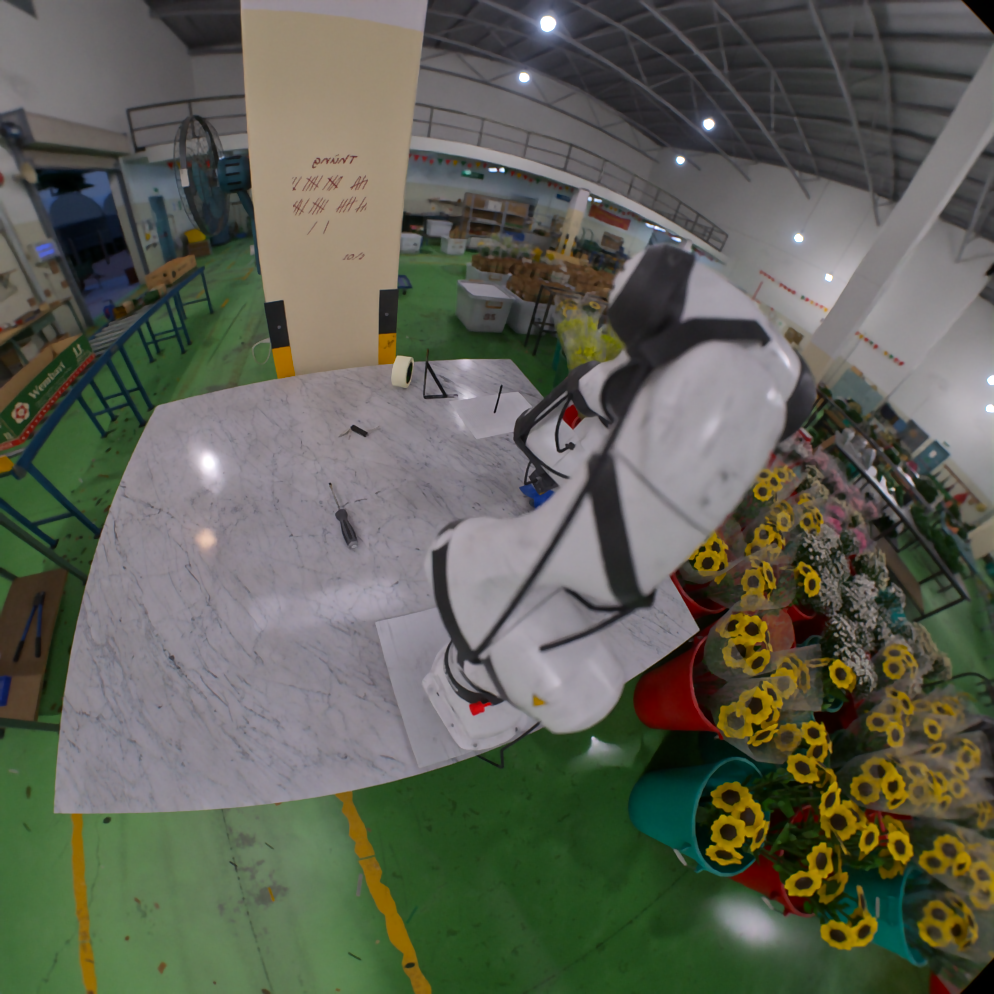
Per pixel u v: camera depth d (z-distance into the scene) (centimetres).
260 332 304.6
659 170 1109.2
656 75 505.5
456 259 667.0
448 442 97.8
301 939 46.7
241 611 55.6
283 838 71.6
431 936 56.1
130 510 61.7
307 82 40.4
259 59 31.1
